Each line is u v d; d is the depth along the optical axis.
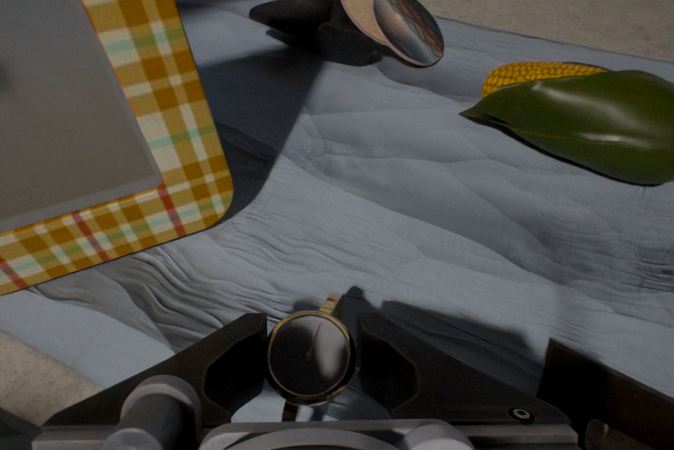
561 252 0.232
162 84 0.179
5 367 0.198
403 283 0.221
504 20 0.395
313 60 0.354
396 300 0.215
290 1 0.345
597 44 0.366
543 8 0.408
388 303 0.214
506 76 0.259
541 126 0.253
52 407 0.187
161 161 0.202
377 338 0.141
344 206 0.254
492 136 0.292
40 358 0.201
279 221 0.248
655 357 0.195
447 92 0.324
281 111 0.312
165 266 0.230
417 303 0.214
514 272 0.225
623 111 0.226
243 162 0.279
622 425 0.171
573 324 0.206
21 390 0.192
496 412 0.094
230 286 0.221
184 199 0.221
